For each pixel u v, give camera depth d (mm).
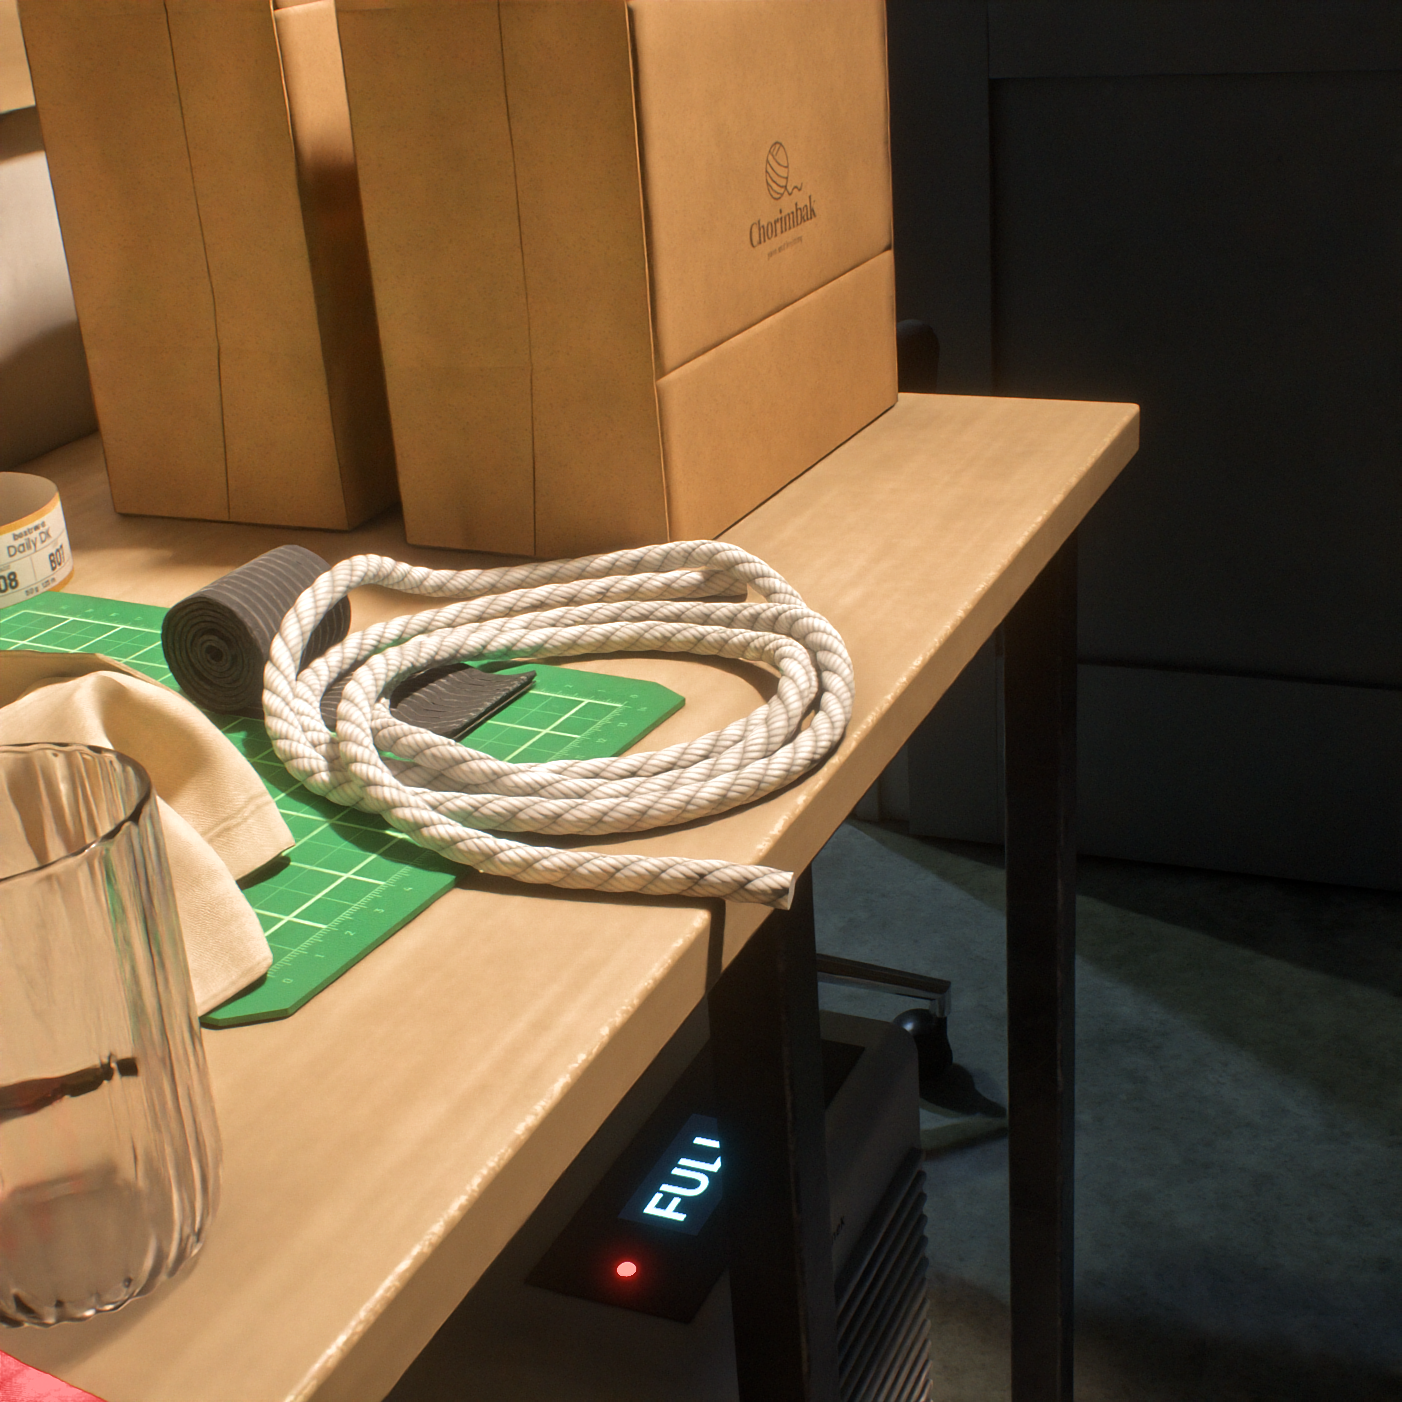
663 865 539
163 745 573
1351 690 2093
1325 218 1932
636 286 734
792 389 857
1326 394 1997
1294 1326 1580
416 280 778
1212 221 1972
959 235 2057
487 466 797
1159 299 2021
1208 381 2035
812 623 664
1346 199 1918
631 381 752
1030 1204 1100
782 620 680
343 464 838
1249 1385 1525
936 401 972
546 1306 878
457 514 809
